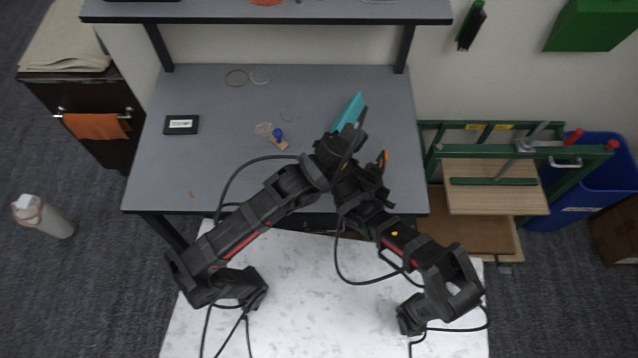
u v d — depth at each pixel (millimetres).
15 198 2144
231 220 652
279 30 1287
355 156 1215
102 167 2242
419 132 1620
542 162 2011
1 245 2008
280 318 1006
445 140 1844
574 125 1727
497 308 1845
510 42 1319
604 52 1353
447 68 1430
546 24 1253
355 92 1346
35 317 1831
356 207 856
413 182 1168
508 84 1501
